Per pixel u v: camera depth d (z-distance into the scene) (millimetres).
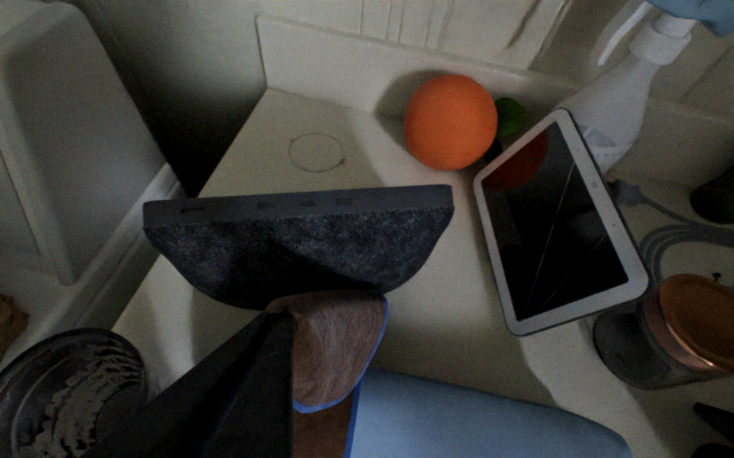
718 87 347
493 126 356
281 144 421
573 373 305
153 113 591
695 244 387
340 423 231
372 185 398
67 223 289
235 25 423
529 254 306
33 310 301
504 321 325
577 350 316
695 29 314
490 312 329
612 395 298
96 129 294
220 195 376
